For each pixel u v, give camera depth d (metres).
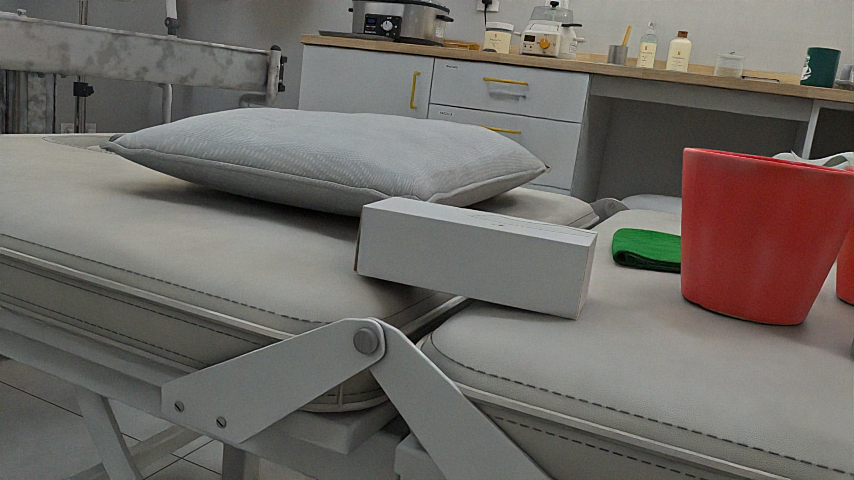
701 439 0.308
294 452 0.468
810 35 2.207
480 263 0.406
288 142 0.555
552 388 0.336
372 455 0.442
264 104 1.700
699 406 0.317
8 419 1.398
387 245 0.423
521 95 2.150
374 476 0.444
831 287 0.554
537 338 0.367
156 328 0.428
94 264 0.449
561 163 2.129
